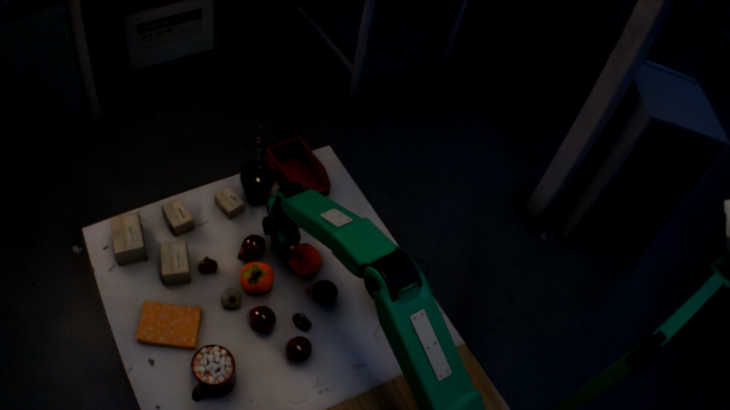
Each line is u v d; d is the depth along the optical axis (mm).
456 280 2260
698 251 2620
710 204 2892
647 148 1945
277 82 2838
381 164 2589
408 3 3581
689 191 2111
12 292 1852
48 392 1653
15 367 1672
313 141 2610
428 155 2678
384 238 885
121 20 2371
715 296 2257
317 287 1213
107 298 1154
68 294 1909
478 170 2674
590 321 2234
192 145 2477
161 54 2641
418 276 829
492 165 2714
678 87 2013
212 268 1230
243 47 2990
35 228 2053
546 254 2422
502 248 2402
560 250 2451
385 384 1140
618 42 1732
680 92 1990
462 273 2286
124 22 2349
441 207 2488
